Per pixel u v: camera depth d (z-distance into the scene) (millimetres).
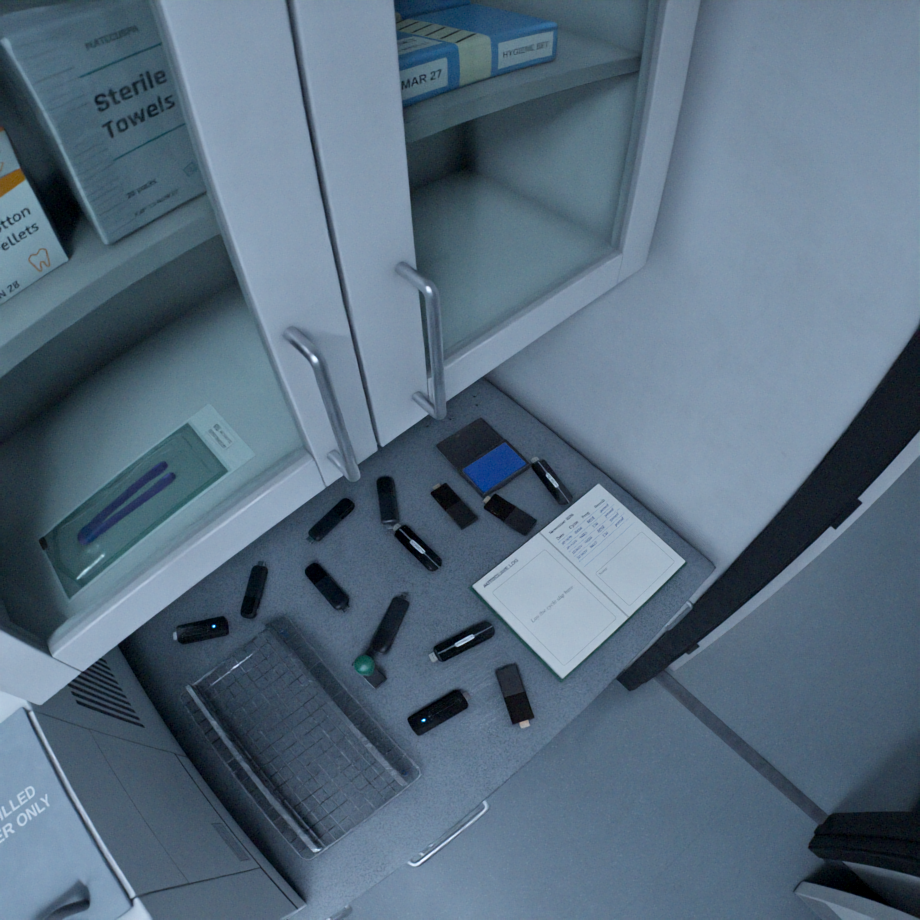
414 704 887
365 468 1119
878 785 1487
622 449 1042
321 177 320
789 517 787
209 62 218
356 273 390
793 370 651
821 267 534
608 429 1038
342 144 308
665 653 1385
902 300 474
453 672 914
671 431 908
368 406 516
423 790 813
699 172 579
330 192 328
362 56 271
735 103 483
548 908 1388
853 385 588
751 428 766
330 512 1054
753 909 1324
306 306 378
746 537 911
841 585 1897
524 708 868
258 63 236
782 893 1340
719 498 910
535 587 976
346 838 770
